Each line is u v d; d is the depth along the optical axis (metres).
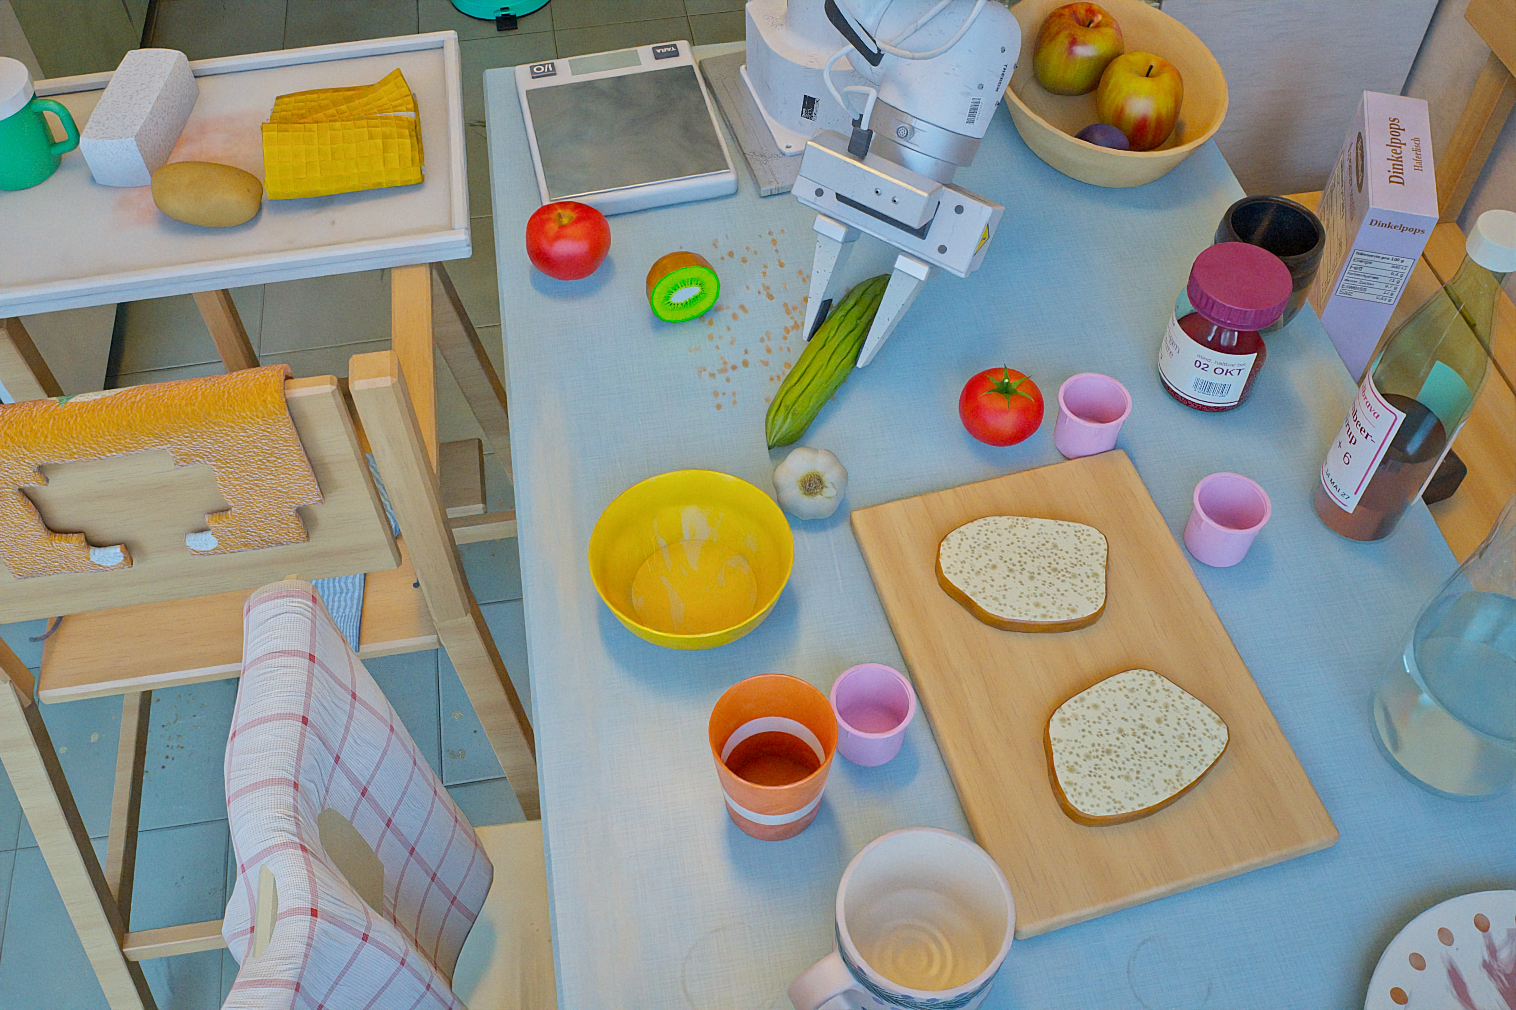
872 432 0.979
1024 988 0.741
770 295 1.063
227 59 1.219
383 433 0.874
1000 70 0.895
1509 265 0.733
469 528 1.559
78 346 1.777
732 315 1.050
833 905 0.770
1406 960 0.729
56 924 1.518
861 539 0.905
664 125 1.153
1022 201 1.128
